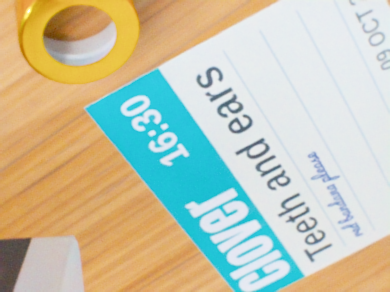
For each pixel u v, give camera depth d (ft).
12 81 0.919
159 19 0.910
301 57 0.974
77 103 0.953
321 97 1.014
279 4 0.925
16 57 0.902
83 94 0.948
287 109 1.015
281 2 0.924
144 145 1.005
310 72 0.989
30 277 0.325
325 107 1.025
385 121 1.058
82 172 1.014
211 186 1.064
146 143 1.004
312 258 1.183
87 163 1.007
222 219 1.102
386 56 0.997
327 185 1.104
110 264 1.115
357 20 0.958
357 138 1.065
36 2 0.790
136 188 1.045
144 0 0.892
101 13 0.891
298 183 1.091
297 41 0.959
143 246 1.107
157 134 0.999
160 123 0.990
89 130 0.979
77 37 0.903
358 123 1.051
